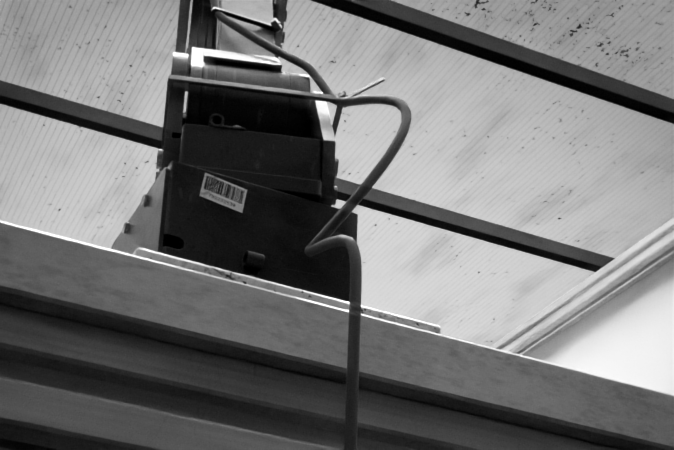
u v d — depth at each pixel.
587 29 2.987
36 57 3.161
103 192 3.695
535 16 2.954
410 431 0.575
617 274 1.665
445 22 2.967
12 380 0.505
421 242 3.870
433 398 0.581
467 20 2.976
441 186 3.596
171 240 0.598
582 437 0.614
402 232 3.823
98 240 3.938
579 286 1.738
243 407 0.552
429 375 0.577
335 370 0.559
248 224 0.614
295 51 3.100
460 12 2.953
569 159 3.454
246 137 0.643
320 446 0.553
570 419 0.602
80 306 0.517
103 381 0.533
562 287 4.081
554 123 3.314
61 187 3.680
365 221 3.777
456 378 0.582
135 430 0.520
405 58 3.107
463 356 0.588
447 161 3.486
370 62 3.126
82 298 0.518
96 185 3.664
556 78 3.079
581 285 1.734
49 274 0.515
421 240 3.860
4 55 3.159
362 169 3.537
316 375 0.564
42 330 0.517
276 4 1.068
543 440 0.605
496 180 3.558
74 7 2.992
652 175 3.505
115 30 3.058
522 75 3.146
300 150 0.644
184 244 0.595
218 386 0.542
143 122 3.374
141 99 3.295
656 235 1.606
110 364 0.525
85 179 3.638
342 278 0.626
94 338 0.525
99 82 3.239
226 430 0.537
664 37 3.000
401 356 0.574
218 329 0.539
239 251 0.606
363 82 3.196
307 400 0.558
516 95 3.217
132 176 3.615
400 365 0.572
